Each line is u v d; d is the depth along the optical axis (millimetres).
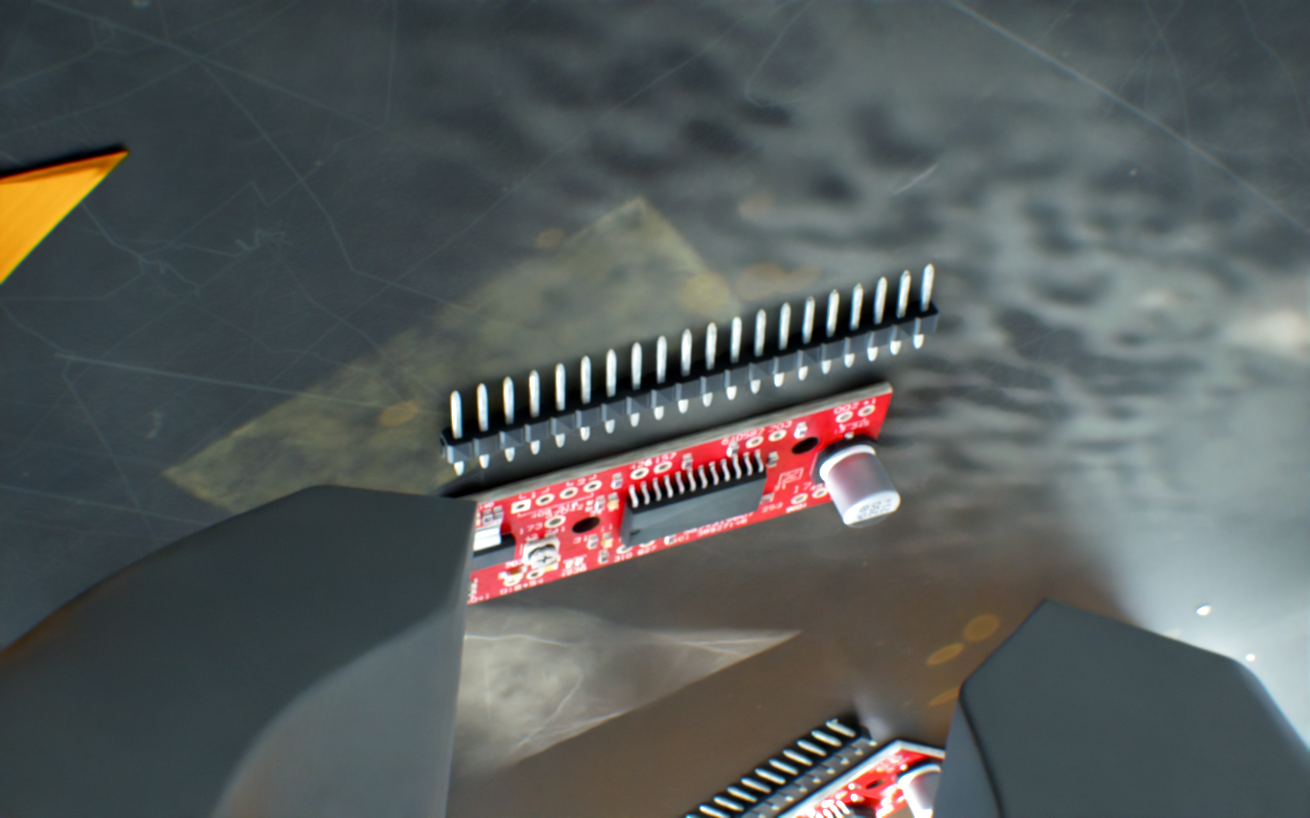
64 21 162
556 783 306
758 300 226
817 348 232
